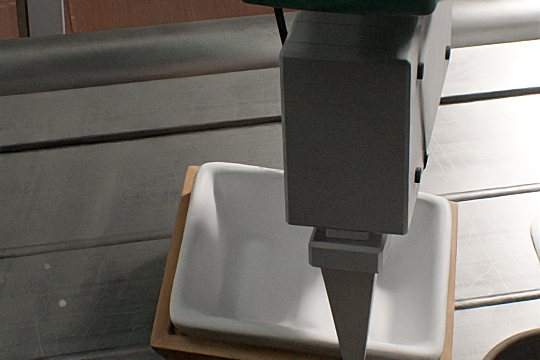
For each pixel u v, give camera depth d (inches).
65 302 25.09
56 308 25.00
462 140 28.05
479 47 29.41
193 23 28.74
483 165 27.70
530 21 29.54
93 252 25.78
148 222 26.28
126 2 76.59
